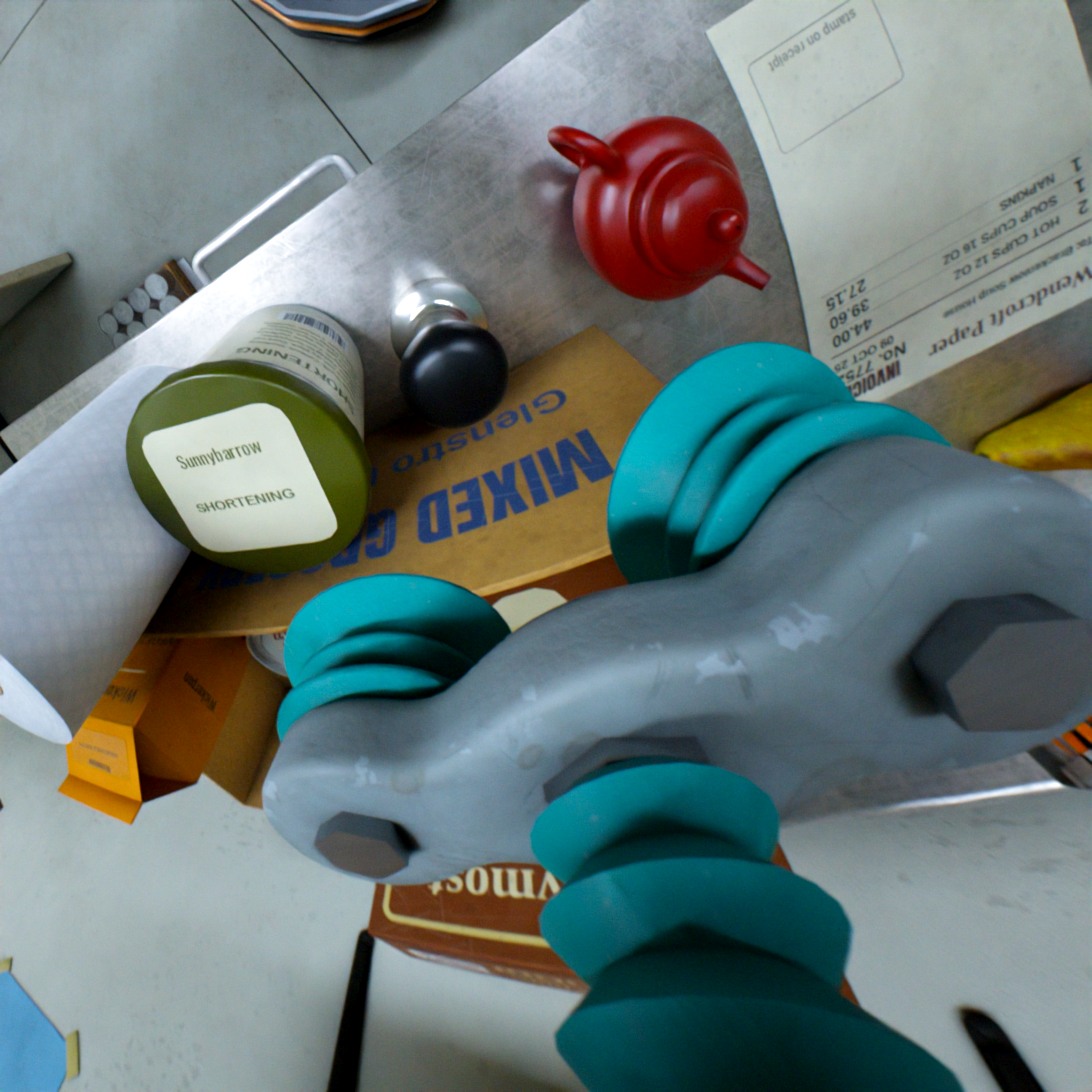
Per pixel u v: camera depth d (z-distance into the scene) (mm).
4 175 1547
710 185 101
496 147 197
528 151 189
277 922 237
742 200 94
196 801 462
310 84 1009
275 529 183
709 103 127
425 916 77
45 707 134
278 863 310
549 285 201
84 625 158
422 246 232
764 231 123
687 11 120
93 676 151
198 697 220
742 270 111
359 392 216
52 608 155
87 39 1245
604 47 151
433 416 174
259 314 266
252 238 1196
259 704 349
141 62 1191
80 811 522
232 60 1076
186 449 193
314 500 170
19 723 169
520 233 203
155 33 1146
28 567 165
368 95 950
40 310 1644
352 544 191
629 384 138
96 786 176
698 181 104
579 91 166
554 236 193
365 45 916
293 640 50
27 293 1489
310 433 163
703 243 107
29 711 148
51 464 227
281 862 310
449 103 866
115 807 157
